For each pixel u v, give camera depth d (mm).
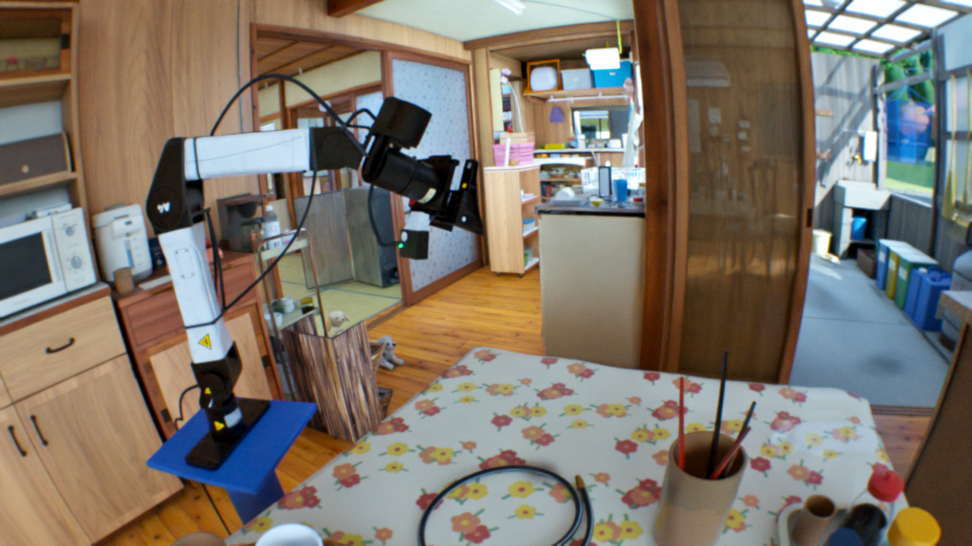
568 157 4610
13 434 678
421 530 435
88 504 881
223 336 574
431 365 2341
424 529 440
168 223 480
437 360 2395
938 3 1511
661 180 1697
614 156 4708
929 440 616
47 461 781
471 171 631
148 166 1456
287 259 5152
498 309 3087
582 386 730
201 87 1623
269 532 332
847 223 3423
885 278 2599
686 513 343
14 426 701
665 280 1802
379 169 559
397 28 2782
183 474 505
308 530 343
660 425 599
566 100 4775
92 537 866
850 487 377
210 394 553
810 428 510
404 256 645
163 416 1213
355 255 3884
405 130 555
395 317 3060
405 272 3183
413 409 700
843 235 3475
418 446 604
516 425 642
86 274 985
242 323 1561
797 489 407
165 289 1189
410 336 2730
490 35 3375
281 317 1800
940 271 1904
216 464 522
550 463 550
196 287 530
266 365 1674
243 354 1567
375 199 3517
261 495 610
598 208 1981
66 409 867
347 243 3896
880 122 3163
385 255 3680
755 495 421
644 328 1904
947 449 542
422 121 563
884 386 1510
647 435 581
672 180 1675
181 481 1345
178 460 530
